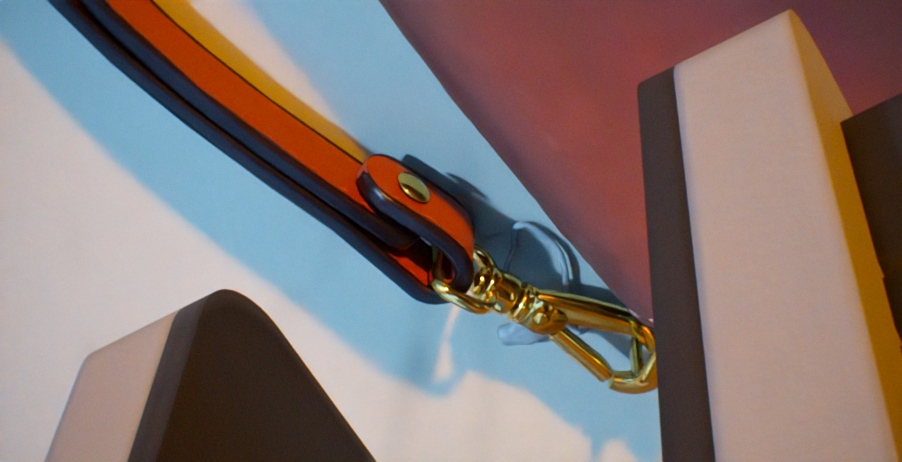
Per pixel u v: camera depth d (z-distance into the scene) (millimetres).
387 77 239
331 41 236
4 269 255
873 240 63
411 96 240
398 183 237
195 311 79
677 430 53
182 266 255
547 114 218
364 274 255
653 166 67
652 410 267
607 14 210
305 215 250
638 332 248
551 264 254
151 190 248
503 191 248
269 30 235
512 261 253
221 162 246
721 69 71
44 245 253
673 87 72
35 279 256
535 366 263
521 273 254
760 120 66
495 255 253
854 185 66
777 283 57
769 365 54
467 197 248
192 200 249
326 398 86
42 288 257
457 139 243
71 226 251
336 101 241
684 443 53
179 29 232
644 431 269
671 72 73
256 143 229
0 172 247
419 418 268
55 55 237
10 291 257
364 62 238
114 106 241
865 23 210
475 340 260
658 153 68
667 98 71
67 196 249
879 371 51
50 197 249
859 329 53
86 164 246
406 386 265
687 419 54
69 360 263
